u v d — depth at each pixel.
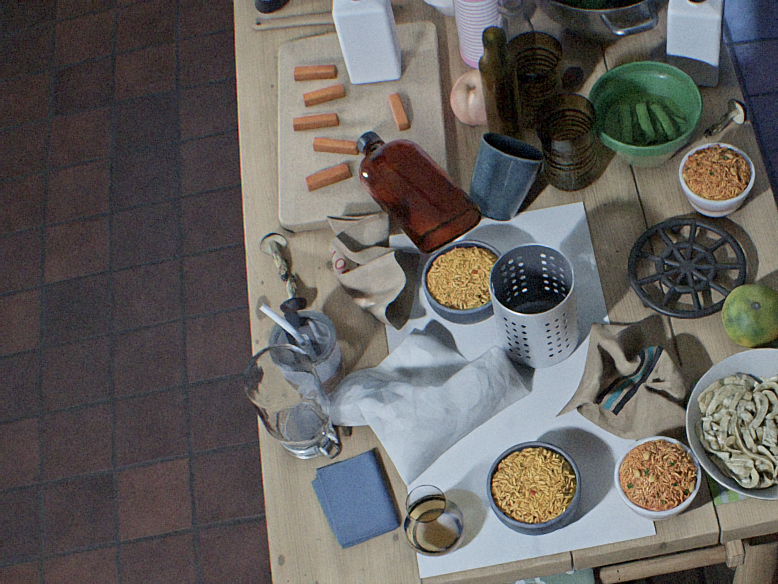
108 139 2.963
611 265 1.728
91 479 2.603
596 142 1.811
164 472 2.607
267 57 1.890
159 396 2.679
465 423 1.586
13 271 2.817
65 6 3.151
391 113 1.812
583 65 1.870
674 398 1.611
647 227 1.754
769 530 1.604
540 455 1.557
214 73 3.036
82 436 2.644
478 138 1.818
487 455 1.616
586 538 1.570
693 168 1.710
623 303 1.704
